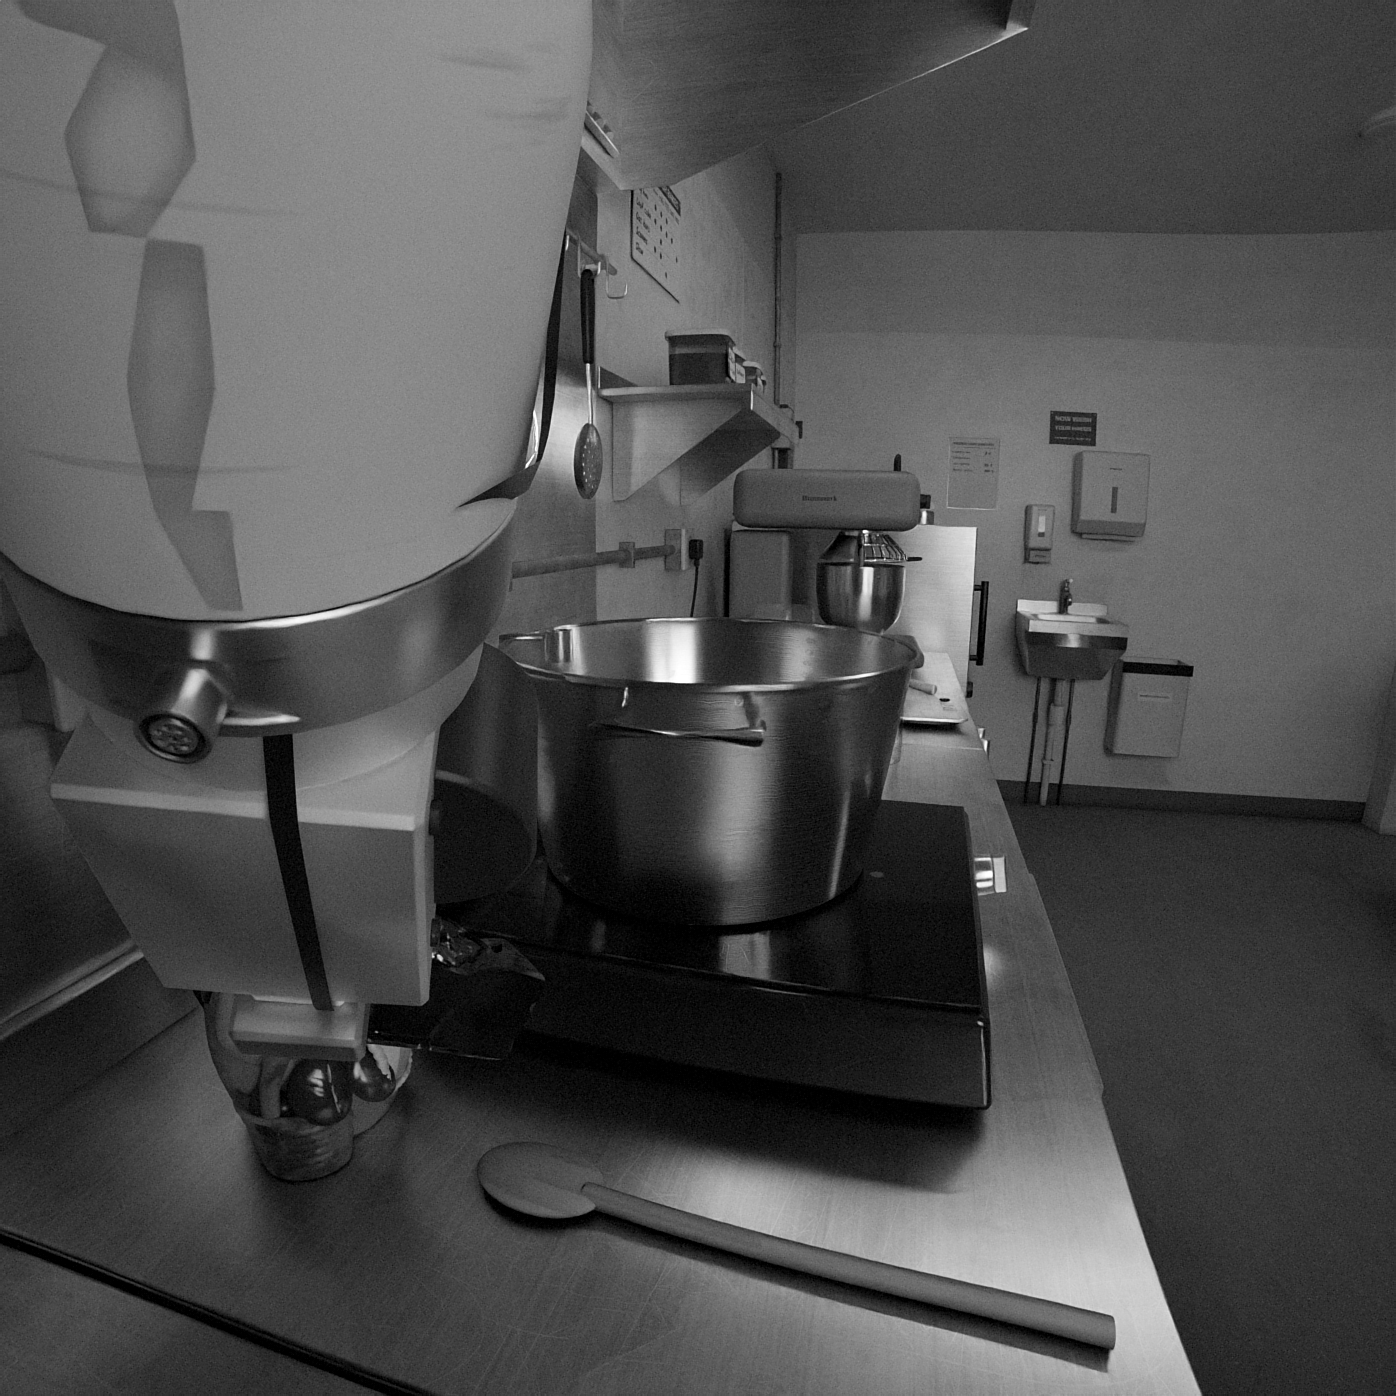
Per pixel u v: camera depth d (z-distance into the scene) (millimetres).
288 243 57
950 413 3223
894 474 1665
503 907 501
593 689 434
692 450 1636
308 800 110
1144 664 3081
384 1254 312
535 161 66
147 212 51
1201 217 2647
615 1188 362
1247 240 2763
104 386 59
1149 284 2899
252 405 65
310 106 51
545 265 79
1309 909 2374
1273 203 2477
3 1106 353
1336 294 2724
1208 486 3015
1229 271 2807
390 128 54
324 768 109
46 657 90
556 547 1067
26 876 374
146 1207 324
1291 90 1846
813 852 478
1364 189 2343
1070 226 2875
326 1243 315
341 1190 346
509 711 156
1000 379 3140
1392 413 2762
